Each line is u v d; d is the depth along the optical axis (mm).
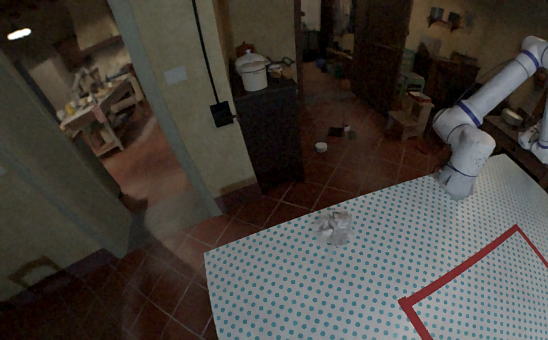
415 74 3037
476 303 665
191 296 1212
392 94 2513
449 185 944
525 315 641
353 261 725
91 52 1753
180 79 775
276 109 1280
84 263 1021
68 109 1285
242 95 1090
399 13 1744
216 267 653
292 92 1241
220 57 819
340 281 679
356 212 850
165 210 1597
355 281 683
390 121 2568
